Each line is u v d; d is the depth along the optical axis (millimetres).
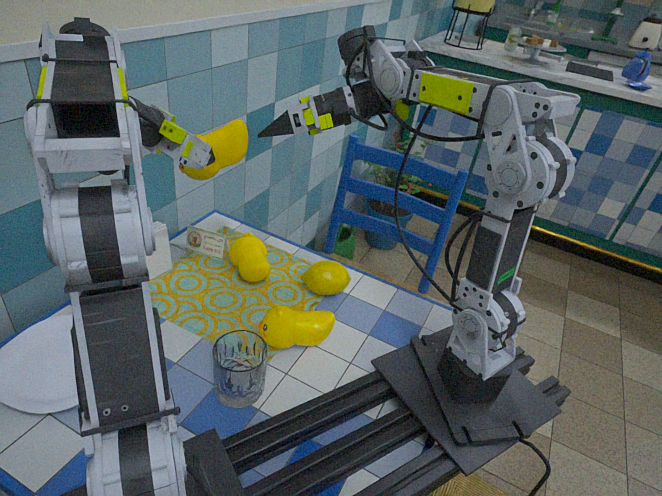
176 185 1154
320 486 625
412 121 2701
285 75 1421
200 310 883
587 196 2456
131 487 396
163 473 407
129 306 412
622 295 2406
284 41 1347
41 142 330
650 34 3374
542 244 2719
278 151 1561
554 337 2069
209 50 1081
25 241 839
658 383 1926
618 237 2485
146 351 421
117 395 415
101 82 445
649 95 2113
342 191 1467
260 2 1183
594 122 2277
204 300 906
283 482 605
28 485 593
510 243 610
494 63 2322
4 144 742
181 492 433
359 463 659
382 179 2913
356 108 751
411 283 2248
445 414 699
